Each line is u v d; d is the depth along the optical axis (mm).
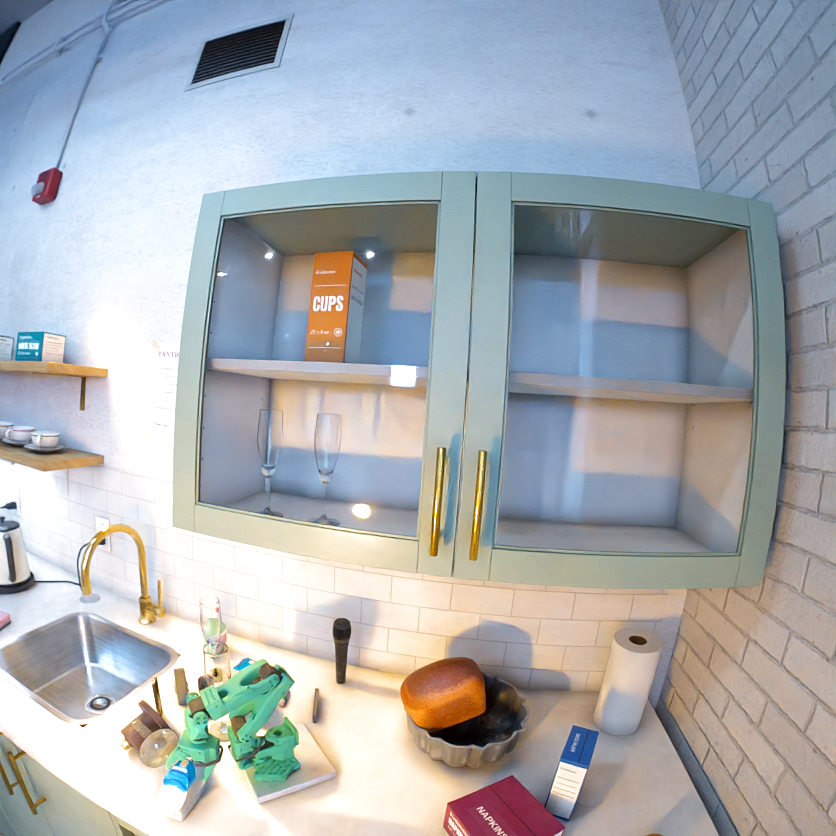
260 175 1066
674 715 732
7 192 1347
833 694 329
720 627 663
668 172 866
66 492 1169
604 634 860
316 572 991
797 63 414
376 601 962
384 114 1004
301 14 1073
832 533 420
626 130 886
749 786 409
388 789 565
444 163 971
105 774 459
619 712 690
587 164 905
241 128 1087
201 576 1055
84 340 1177
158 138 1153
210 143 1107
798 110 448
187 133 1128
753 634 552
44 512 1196
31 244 1273
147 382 1115
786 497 543
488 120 952
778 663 464
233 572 1035
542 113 927
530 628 893
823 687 352
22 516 1227
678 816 437
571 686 868
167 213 1125
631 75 882
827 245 447
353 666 965
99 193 1197
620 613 855
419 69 990
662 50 862
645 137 877
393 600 954
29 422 1234
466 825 437
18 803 515
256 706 562
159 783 481
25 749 449
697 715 643
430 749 623
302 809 497
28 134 1346
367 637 964
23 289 1269
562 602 882
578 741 537
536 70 931
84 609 973
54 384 1205
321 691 845
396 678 926
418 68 991
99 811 445
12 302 1283
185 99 1141
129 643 918
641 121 878
